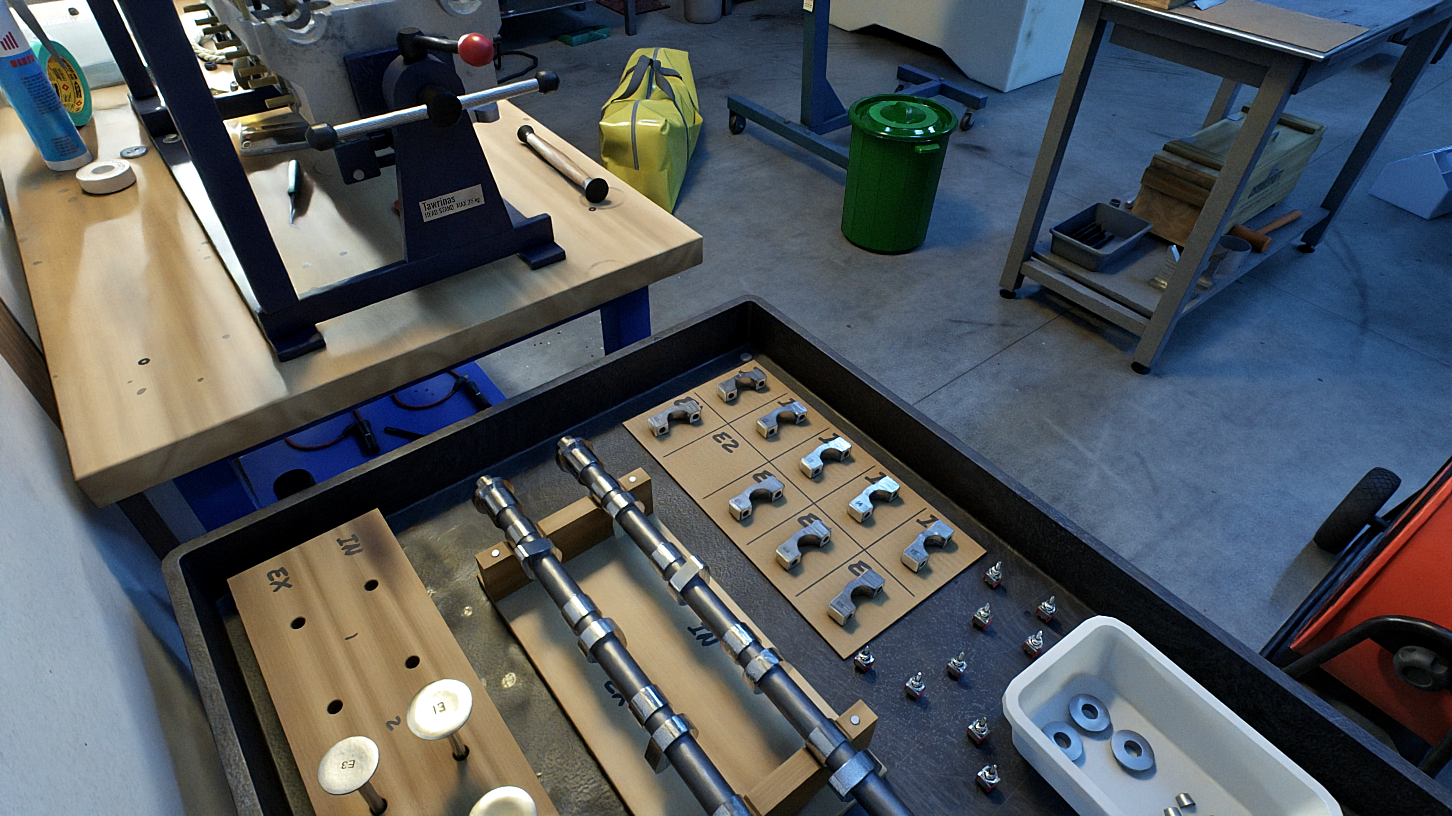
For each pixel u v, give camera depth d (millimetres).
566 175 1033
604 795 590
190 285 853
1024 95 3660
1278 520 1798
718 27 4304
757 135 3283
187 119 617
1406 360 2242
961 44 3732
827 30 2781
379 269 802
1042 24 3519
